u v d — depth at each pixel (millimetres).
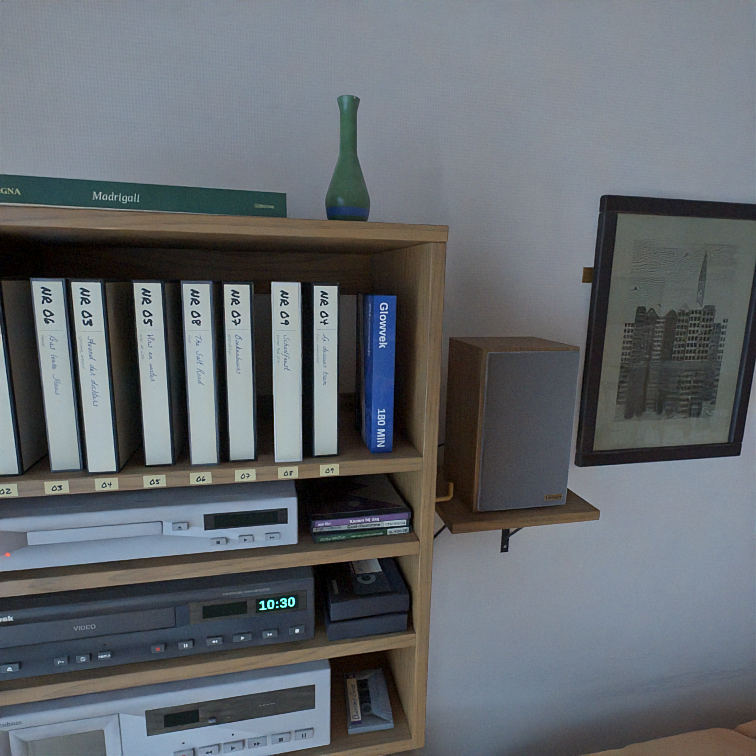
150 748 592
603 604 1212
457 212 953
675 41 984
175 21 796
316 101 863
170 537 550
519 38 918
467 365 841
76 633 550
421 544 615
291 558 581
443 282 558
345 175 628
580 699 1254
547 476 836
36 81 772
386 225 528
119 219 473
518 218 982
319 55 851
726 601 1300
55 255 758
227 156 849
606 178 1007
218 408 550
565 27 932
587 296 1047
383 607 633
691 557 1246
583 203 1006
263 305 908
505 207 972
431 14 877
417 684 653
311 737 634
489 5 896
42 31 761
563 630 1200
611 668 1257
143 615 562
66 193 454
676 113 1013
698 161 1044
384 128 896
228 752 612
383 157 905
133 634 562
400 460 588
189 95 820
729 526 1254
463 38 896
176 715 591
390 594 636
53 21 762
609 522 1170
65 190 453
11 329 498
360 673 763
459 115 920
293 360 547
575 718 1262
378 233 528
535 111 950
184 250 796
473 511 831
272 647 609
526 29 918
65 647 548
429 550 619
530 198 980
